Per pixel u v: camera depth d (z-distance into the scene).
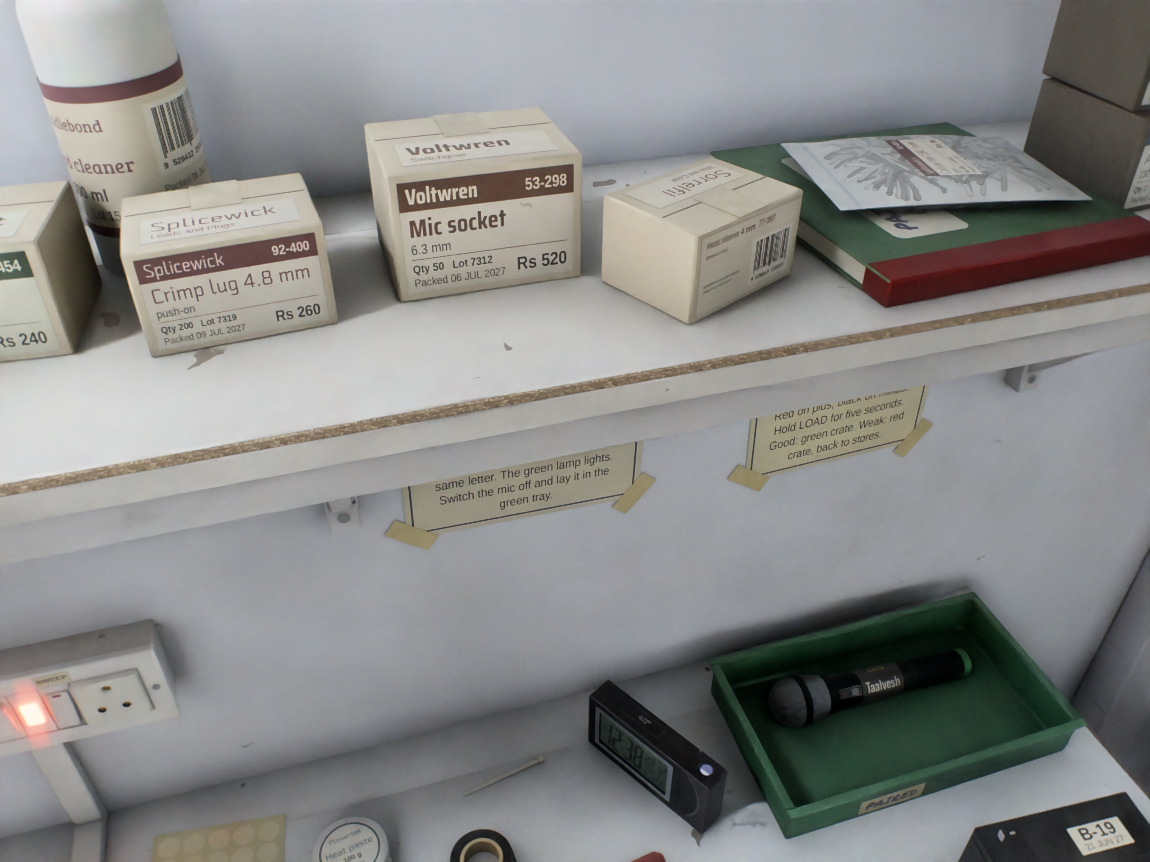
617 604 0.927
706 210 0.460
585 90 0.615
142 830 0.854
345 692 0.876
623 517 0.858
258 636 0.800
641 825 0.866
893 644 1.039
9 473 0.369
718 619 0.994
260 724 0.864
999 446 0.978
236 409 0.406
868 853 0.844
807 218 0.537
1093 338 0.531
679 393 0.447
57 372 0.429
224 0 0.517
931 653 1.029
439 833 0.858
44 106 0.518
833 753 0.926
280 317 0.452
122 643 0.731
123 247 0.412
